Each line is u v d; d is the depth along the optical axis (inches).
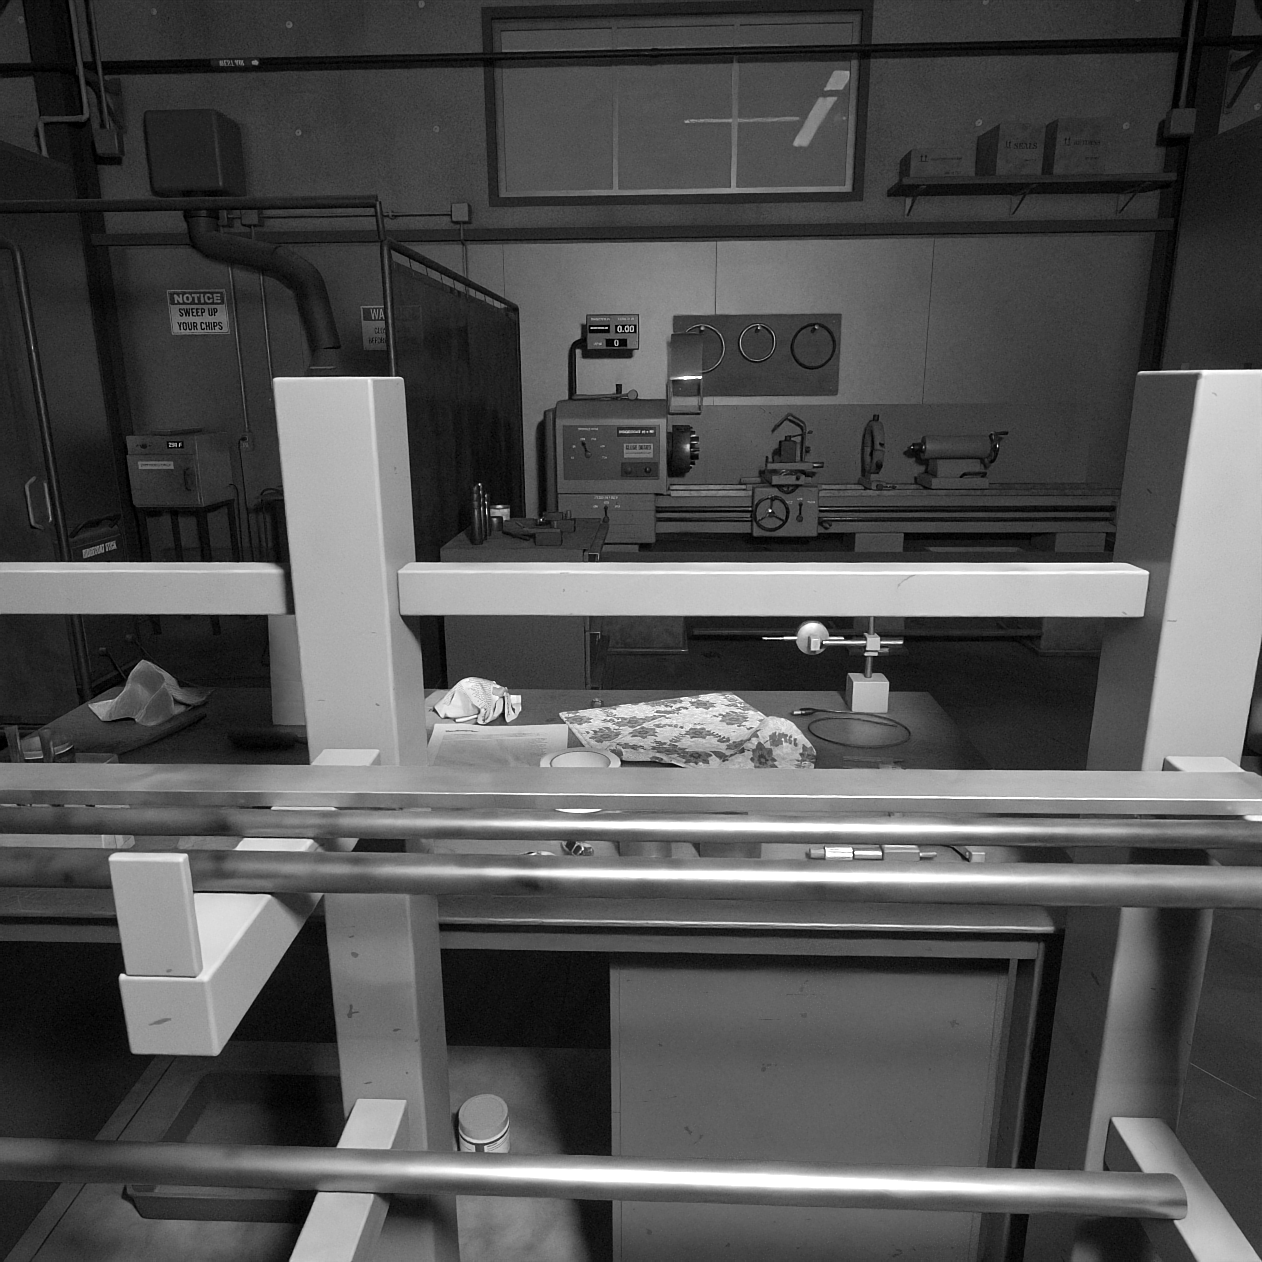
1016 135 189.55
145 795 27.43
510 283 212.30
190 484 207.36
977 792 26.83
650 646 199.88
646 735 56.99
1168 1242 30.23
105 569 31.90
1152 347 209.79
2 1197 67.49
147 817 25.36
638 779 27.87
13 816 25.51
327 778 28.11
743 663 192.68
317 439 29.13
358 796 27.19
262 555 229.31
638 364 215.63
